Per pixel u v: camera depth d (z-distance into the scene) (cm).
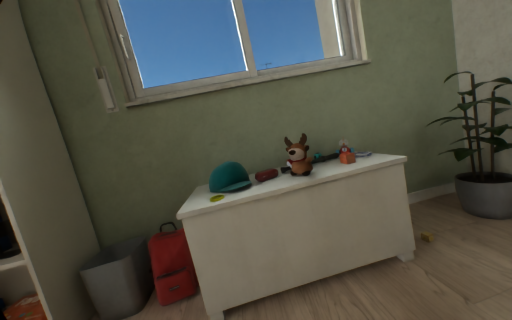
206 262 70.0
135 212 106.2
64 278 82.4
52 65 95.5
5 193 69.2
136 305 86.2
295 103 113.5
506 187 92.8
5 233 81.4
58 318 76.8
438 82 125.2
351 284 77.5
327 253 76.4
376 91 119.9
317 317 67.6
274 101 111.7
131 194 105.2
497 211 96.3
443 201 123.6
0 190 68.9
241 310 76.5
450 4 121.8
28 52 90.1
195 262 69.5
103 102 99.7
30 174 78.5
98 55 97.8
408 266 80.6
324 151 118.4
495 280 68.0
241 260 71.8
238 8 109.9
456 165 132.1
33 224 75.5
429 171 129.7
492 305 60.4
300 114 114.4
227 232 70.2
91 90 98.6
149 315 84.3
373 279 77.8
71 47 96.0
